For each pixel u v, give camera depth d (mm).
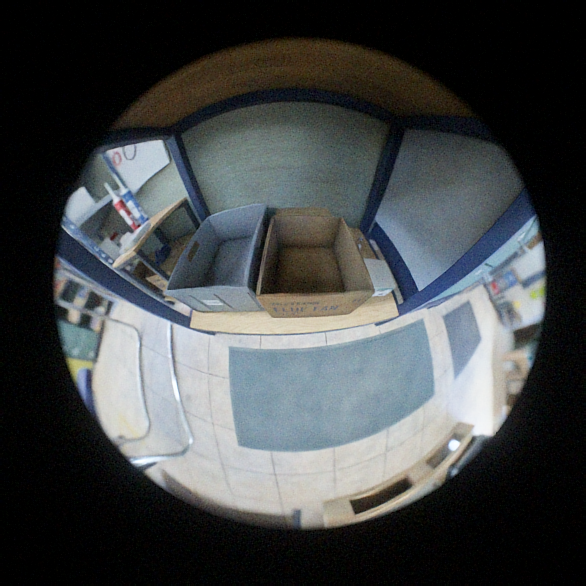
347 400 348
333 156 309
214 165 272
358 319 357
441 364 334
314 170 372
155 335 418
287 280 418
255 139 226
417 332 481
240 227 498
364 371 415
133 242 139
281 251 488
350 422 281
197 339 468
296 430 273
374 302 386
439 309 542
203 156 217
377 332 512
